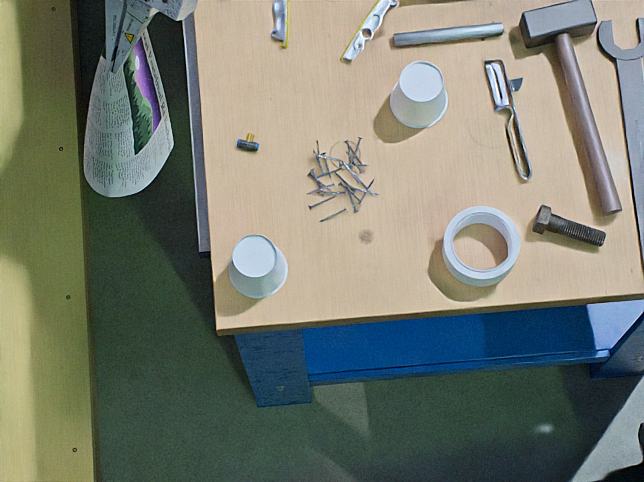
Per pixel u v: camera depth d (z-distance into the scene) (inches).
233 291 84.12
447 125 86.24
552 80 86.78
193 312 119.33
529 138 85.97
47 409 112.52
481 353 109.21
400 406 117.30
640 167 85.13
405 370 108.96
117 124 74.89
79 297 114.51
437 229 84.79
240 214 85.18
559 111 86.33
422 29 87.65
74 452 111.73
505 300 83.76
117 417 117.45
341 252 84.56
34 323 114.09
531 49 87.25
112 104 73.85
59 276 114.92
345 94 86.78
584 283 83.92
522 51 87.23
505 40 87.40
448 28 86.99
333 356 109.33
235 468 116.36
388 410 117.24
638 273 84.01
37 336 113.85
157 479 116.26
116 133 75.30
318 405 117.42
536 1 87.94
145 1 68.91
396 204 85.17
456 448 116.46
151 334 118.96
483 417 117.00
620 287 83.84
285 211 85.18
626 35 87.35
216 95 86.89
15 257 115.33
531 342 109.35
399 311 83.70
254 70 87.21
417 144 86.00
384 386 117.69
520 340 109.40
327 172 85.69
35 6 120.18
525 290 83.88
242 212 85.20
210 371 118.19
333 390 117.68
